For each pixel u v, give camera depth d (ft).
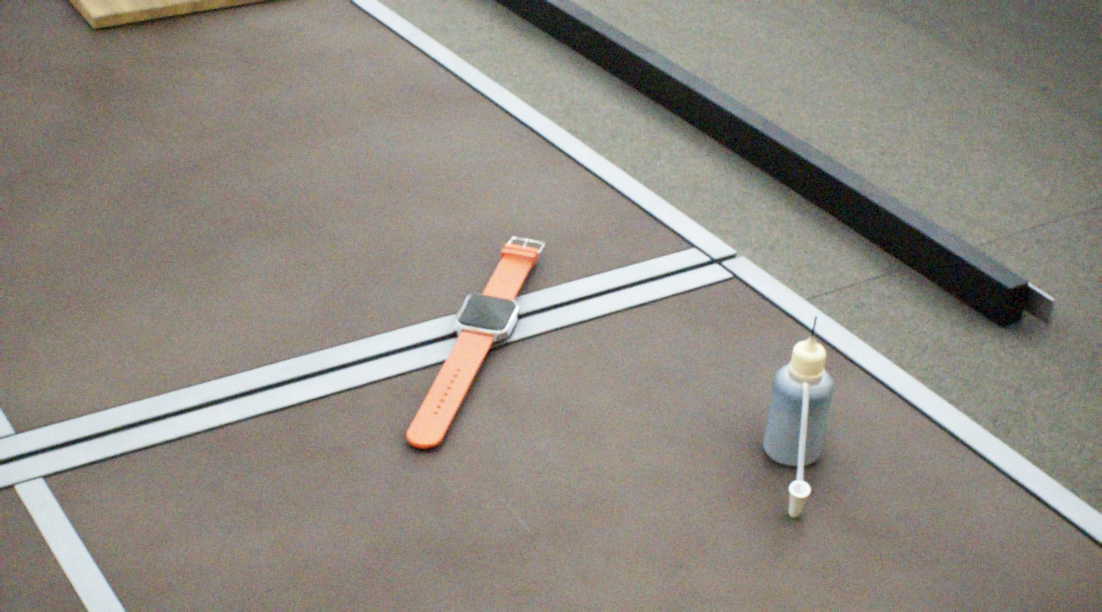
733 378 3.350
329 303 3.507
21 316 3.395
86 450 3.018
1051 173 10.385
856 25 12.336
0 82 4.371
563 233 3.820
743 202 9.775
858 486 3.063
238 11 4.864
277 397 3.200
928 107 11.129
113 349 3.312
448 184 3.994
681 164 10.152
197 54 4.581
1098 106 11.368
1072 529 2.977
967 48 12.107
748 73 11.414
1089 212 9.953
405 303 3.524
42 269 3.559
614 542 2.891
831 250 9.343
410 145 4.161
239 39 4.684
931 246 9.042
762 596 2.787
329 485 2.983
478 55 11.403
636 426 3.191
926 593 2.810
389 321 3.461
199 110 4.274
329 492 2.965
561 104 10.793
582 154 4.164
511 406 3.225
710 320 3.534
